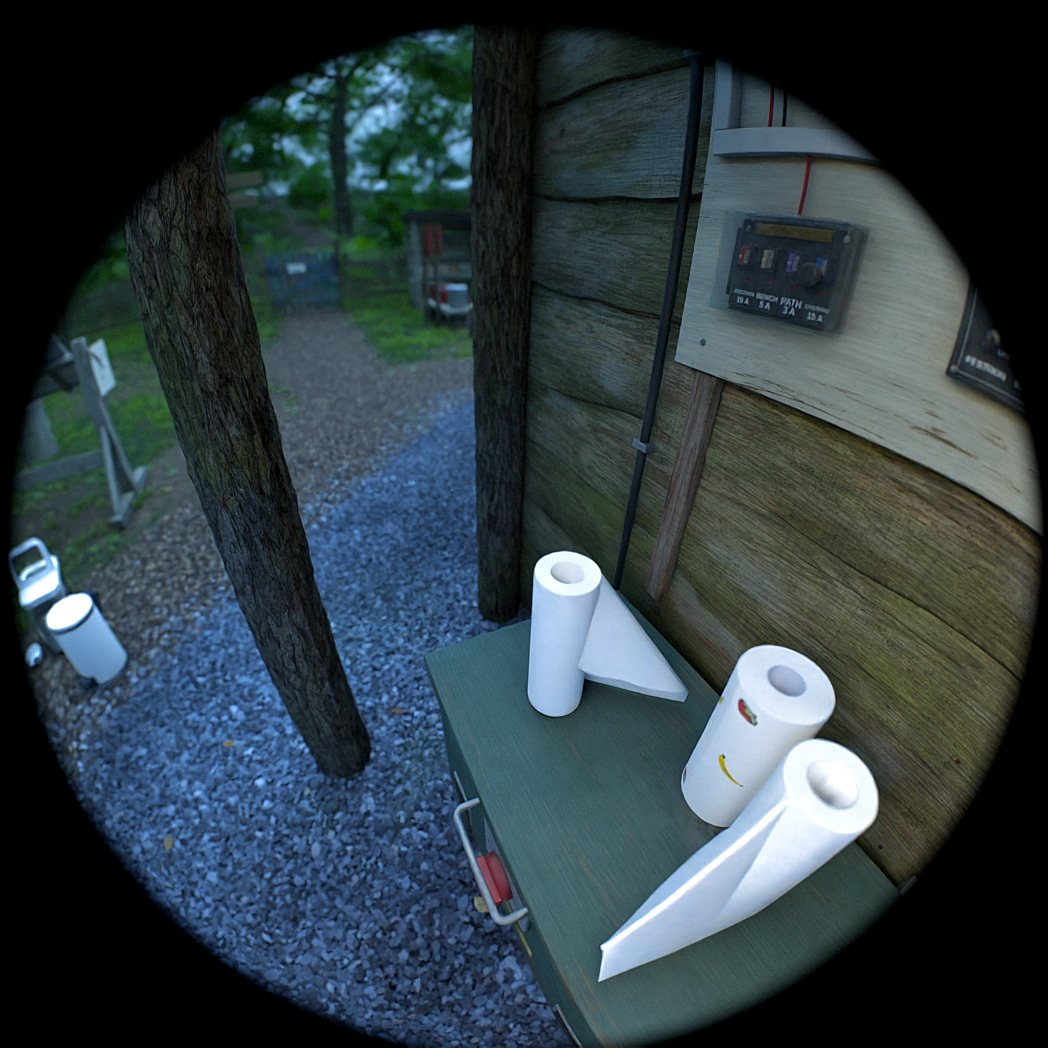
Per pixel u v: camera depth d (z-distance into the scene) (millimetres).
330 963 820
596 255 850
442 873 1001
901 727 510
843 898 457
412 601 1785
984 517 393
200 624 1609
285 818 1076
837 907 450
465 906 941
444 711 690
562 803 571
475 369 1184
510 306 1080
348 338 5865
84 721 1216
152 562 1893
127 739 1213
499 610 1653
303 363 4769
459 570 1934
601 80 683
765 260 468
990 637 397
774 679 477
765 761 447
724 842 377
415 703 1398
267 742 1255
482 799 573
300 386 4062
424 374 4426
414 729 1315
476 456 1346
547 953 448
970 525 407
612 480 982
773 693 434
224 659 1487
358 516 2263
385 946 862
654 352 784
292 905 919
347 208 11472
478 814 743
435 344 5499
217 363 570
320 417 3391
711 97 526
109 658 1346
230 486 663
